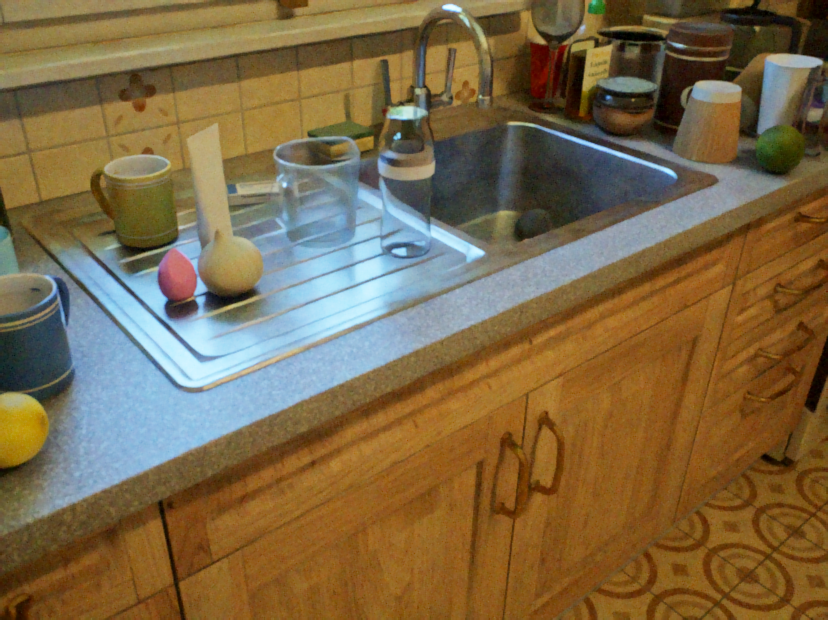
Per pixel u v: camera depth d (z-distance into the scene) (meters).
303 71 1.305
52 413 0.715
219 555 0.806
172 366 0.773
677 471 1.522
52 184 1.121
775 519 1.855
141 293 0.911
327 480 0.867
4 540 0.594
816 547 1.783
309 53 1.299
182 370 0.770
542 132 1.440
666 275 1.181
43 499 0.623
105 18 1.083
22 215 1.080
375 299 0.895
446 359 0.851
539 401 1.087
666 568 1.724
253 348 0.805
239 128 1.273
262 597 0.888
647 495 1.477
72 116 1.100
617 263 0.996
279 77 1.282
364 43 1.360
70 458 0.664
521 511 1.092
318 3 1.281
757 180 1.235
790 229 1.411
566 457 1.212
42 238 1.010
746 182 1.227
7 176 1.078
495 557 1.189
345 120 1.400
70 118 1.100
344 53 1.342
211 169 0.915
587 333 1.106
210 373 0.767
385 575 1.019
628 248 1.023
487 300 0.902
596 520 1.375
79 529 0.634
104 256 0.988
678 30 1.345
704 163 1.297
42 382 0.719
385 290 0.926
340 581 0.961
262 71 1.258
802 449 1.944
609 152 1.339
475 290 0.921
